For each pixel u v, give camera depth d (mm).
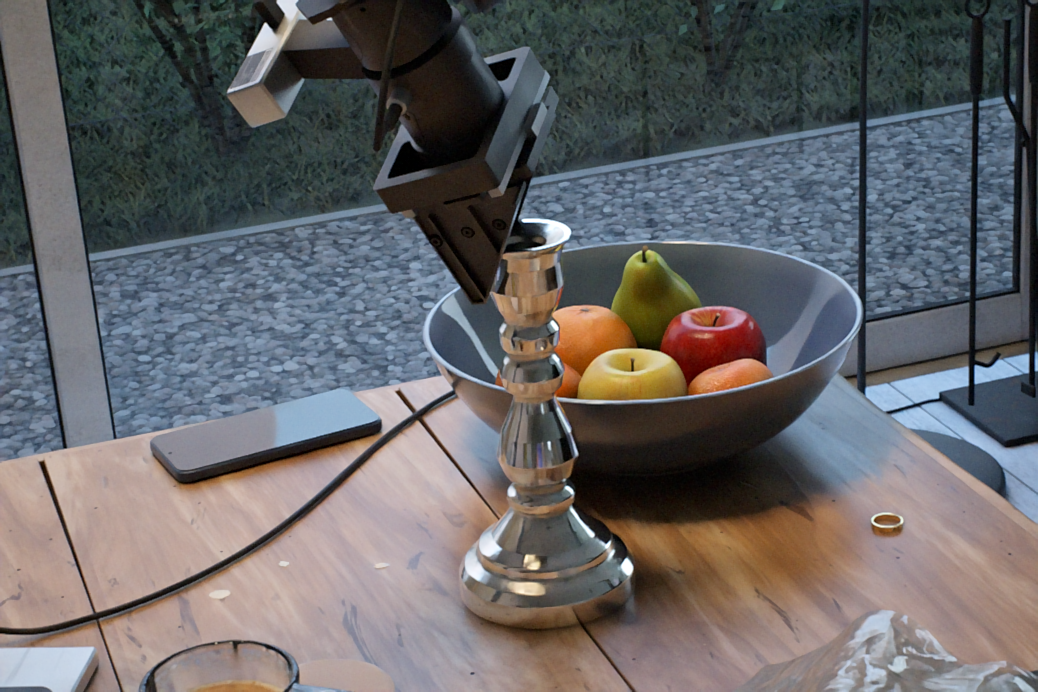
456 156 1179
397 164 1199
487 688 1236
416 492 1477
